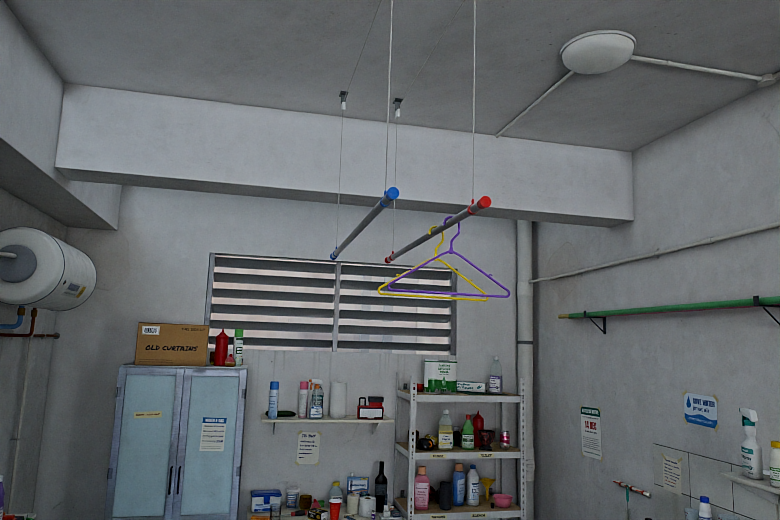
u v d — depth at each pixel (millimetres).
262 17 2027
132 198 3794
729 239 2543
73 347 3588
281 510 3610
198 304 3797
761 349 2346
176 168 2670
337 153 2862
